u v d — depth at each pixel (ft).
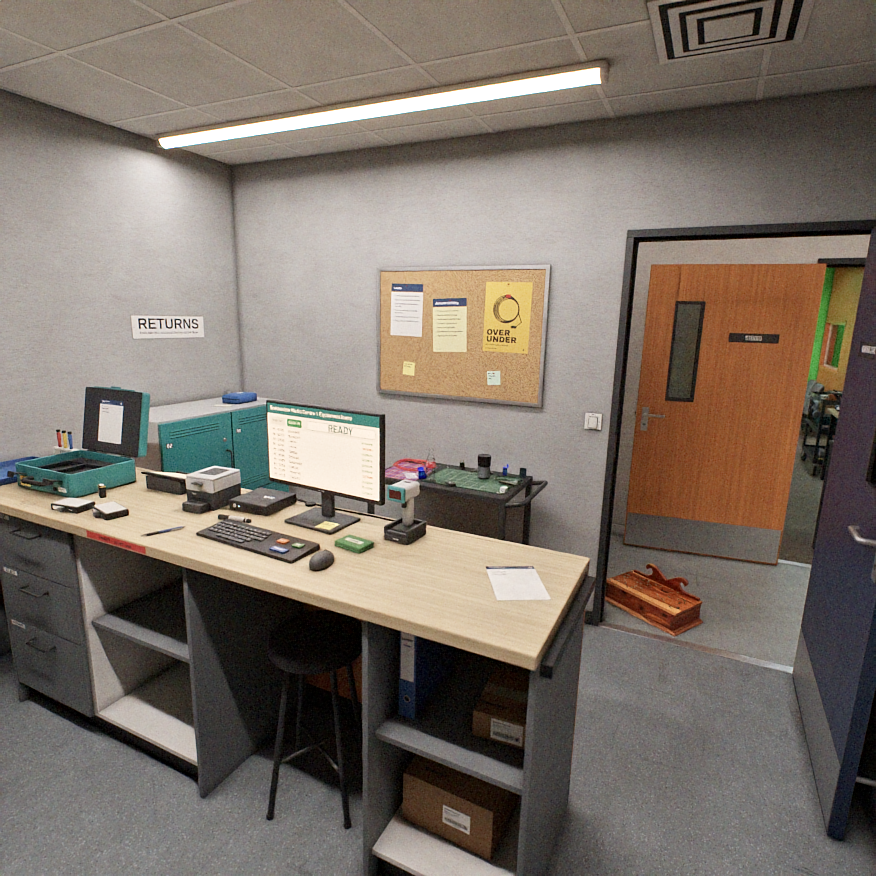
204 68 7.264
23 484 7.623
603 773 6.898
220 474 7.065
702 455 13.023
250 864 5.645
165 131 9.848
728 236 8.375
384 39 6.374
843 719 6.040
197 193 11.309
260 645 6.961
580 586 5.517
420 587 5.129
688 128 8.242
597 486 9.795
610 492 9.711
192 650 5.989
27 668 7.628
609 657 9.293
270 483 12.014
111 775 6.681
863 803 6.511
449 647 5.962
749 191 8.056
